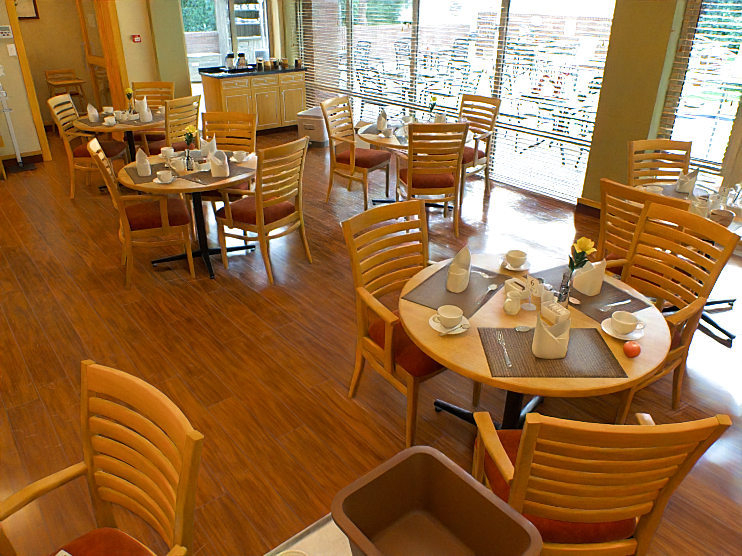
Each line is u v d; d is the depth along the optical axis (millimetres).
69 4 7744
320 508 2179
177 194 5577
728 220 2913
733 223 3022
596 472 1352
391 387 2863
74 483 2267
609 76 4610
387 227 2544
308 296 3715
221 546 2019
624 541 1583
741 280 3981
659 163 3824
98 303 3604
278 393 2810
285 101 7873
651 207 2611
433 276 2410
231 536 2058
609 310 2161
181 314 3491
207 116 4501
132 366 2997
